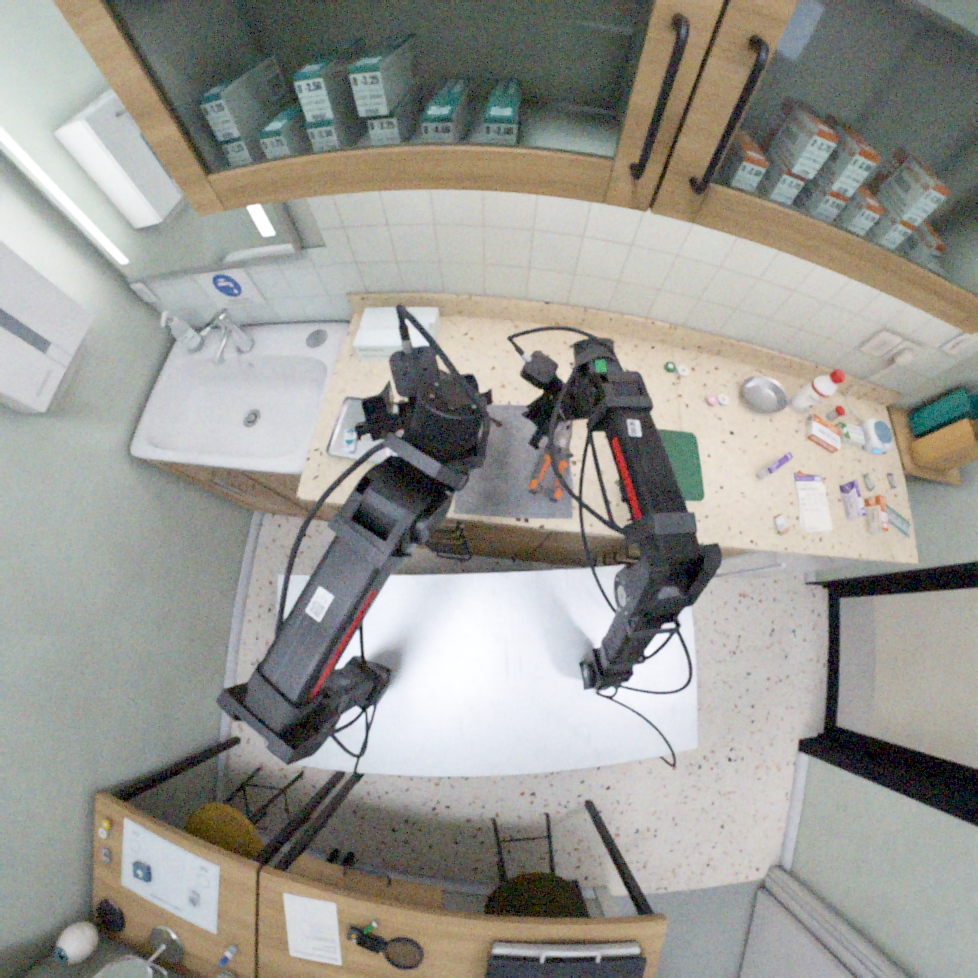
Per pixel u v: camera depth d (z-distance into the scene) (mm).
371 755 630
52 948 409
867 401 839
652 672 674
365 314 816
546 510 742
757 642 1469
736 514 741
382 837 1245
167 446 927
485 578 730
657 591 345
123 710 815
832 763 1088
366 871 706
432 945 582
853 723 1162
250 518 1549
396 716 654
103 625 777
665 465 376
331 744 634
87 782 644
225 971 518
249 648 1471
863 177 234
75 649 677
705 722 1377
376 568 290
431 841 1245
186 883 592
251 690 257
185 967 512
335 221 616
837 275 525
